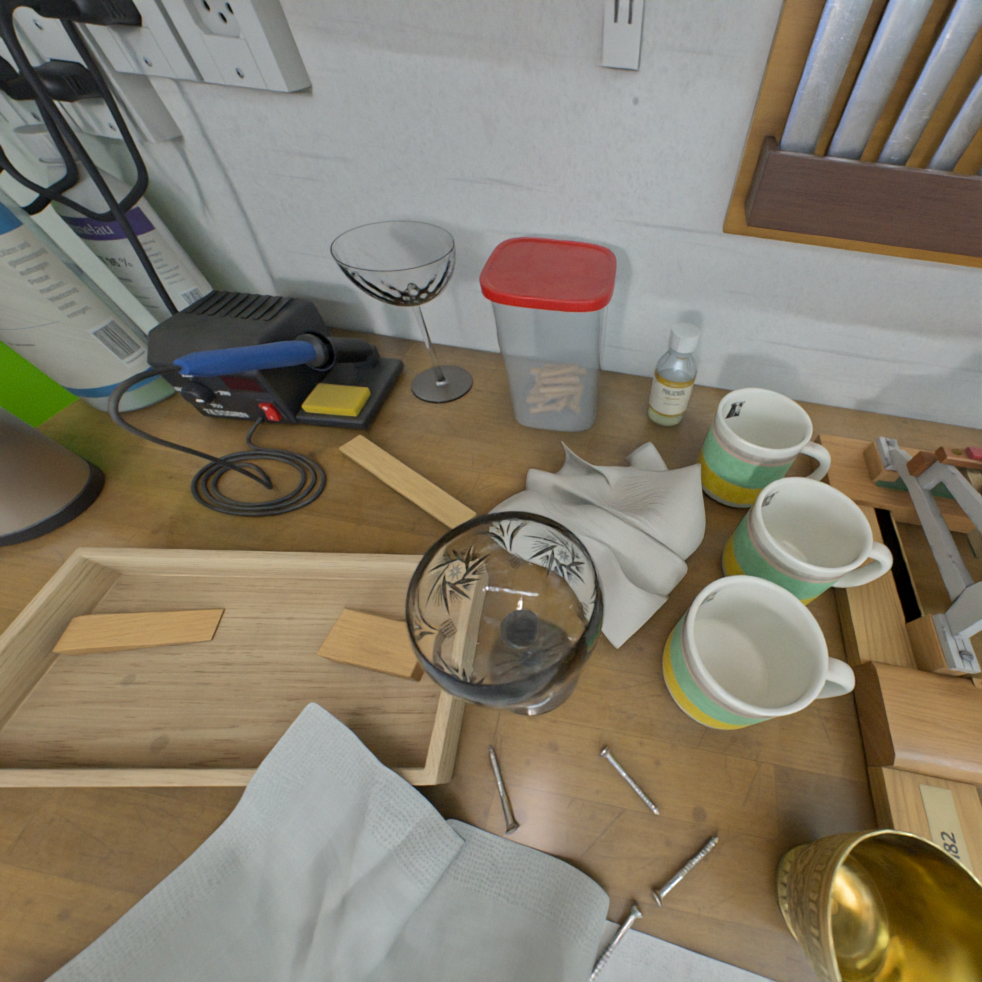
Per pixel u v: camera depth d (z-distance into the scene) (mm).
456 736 256
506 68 301
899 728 251
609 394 475
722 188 338
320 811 217
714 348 459
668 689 279
